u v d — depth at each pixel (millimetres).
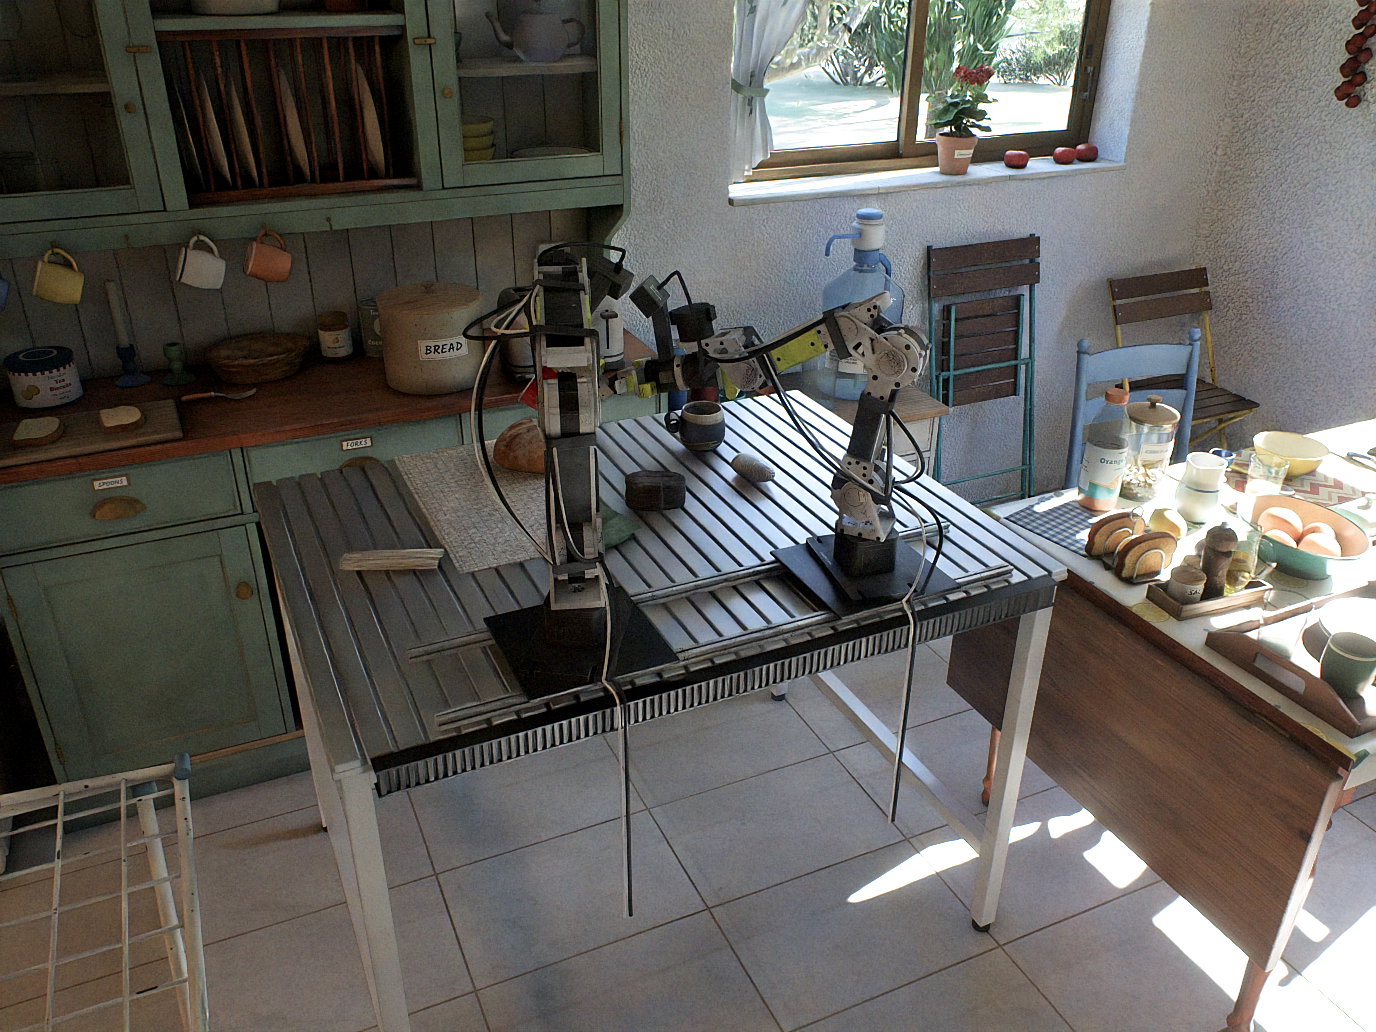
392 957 1634
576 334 1431
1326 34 3369
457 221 2786
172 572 2399
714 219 3105
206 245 2570
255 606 2508
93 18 2299
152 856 1286
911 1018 2118
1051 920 2331
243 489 2383
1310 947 2273
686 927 2308
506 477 2193
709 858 2481
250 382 2562
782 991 2170
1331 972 2219
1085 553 2158
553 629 1603
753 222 3158
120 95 2152
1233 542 1929
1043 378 3886
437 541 1970
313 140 2376
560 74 2739
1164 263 3893
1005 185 3467
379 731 1502
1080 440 2905
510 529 2002
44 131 2347
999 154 3618
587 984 2182
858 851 2503
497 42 2646
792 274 3285
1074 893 2397
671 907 2355
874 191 3255
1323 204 3480
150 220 2265
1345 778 1735
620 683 1601
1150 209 3761
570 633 1603
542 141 2790
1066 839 2540
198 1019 1003
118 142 2411
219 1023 2099
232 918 2322
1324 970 2223
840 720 2919
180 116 2240
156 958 2230
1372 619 1915
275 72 2291
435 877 2427
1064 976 2206
